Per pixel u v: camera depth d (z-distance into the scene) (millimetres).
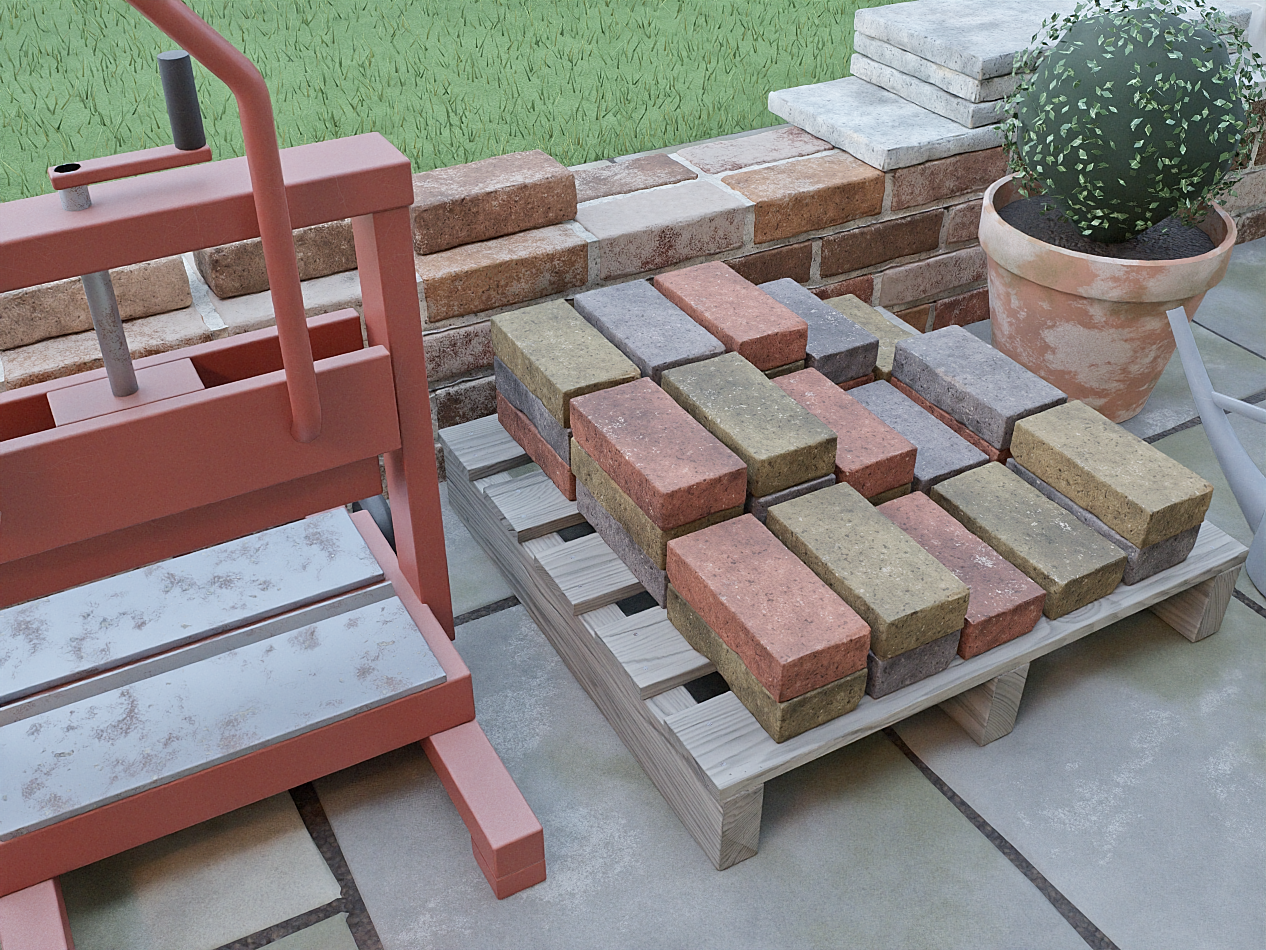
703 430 1286
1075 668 1379
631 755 1280
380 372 1081
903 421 1483
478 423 1574
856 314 1704
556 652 1405
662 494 1199
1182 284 1599
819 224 1767
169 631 1214
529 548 1397
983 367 1489
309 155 1014
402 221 1035
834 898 1137
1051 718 1318
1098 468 1315
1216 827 1197
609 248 1611
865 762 1271
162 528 1087
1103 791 1236
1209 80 1511
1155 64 1474
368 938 1109
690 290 1544
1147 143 1510
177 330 1400
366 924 1121
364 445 1112
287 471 1087
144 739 1098
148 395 1021
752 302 1518
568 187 1606
